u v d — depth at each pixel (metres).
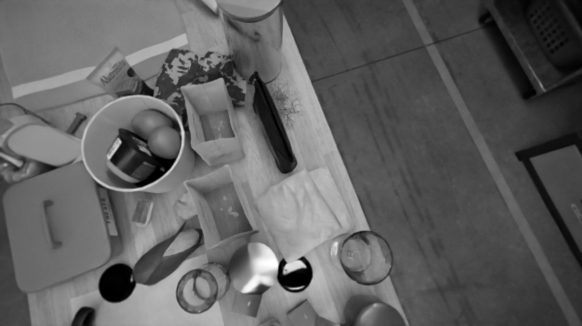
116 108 0.616
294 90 0.767
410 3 1.843
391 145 1.634
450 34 1.796
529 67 1.563
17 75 0.762
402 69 1.740
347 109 1.679
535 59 1.593
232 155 0.702
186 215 0.656
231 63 0.757
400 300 1.455
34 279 0.574
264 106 0.648
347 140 1.638
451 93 1.708
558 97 1.710
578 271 1.496
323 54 1.757
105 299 0.640
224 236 0.682
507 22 1.644
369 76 1.728
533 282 1.482
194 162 0.716
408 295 1.461
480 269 1.492
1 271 1.466
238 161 0.723
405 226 1.536
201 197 0.644
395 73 1.734
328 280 0.663
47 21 0.800
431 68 1.743
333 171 0.720
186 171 0.672
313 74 1.727
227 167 0.584
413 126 1.661
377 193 1.573
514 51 1.613
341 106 1.683
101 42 0.788
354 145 1.632
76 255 0.585
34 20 0.800
